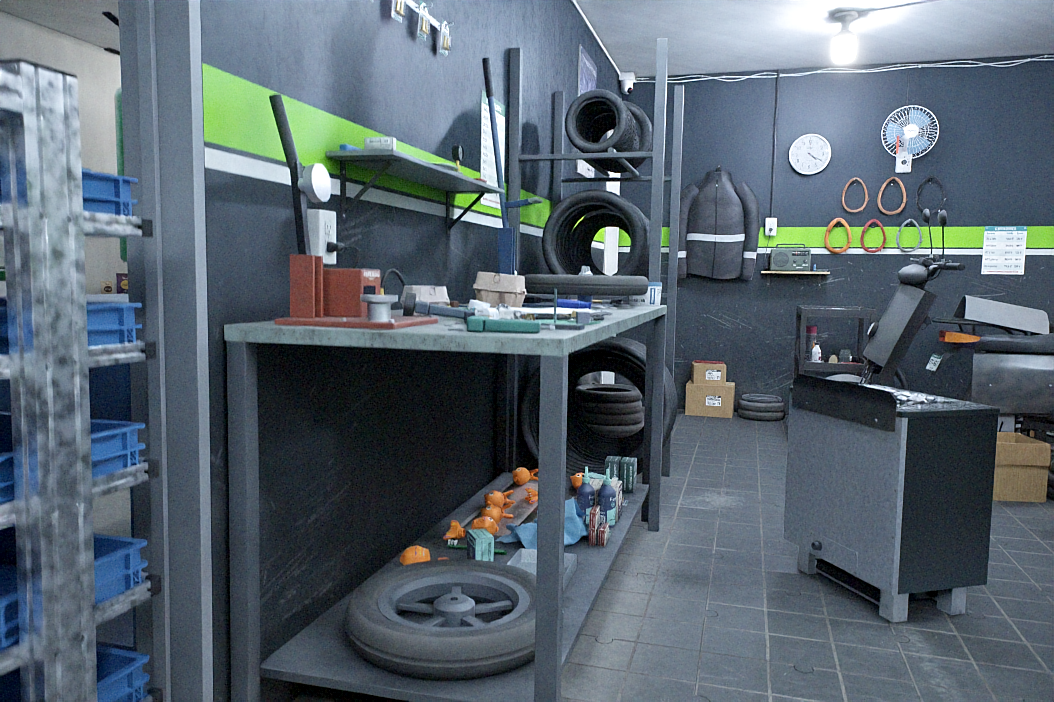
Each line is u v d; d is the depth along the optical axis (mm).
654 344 3003
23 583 1022
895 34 4752
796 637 2189
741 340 5780
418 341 1410
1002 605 2439
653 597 2435
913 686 1940
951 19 4476
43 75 983
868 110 5434
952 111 5301
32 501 1006
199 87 1430
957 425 2257
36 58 4880
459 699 1493
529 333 1436
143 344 1209
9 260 985
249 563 1551
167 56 1417
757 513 3331
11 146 972
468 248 2820
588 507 2523
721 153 5710
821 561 2636
